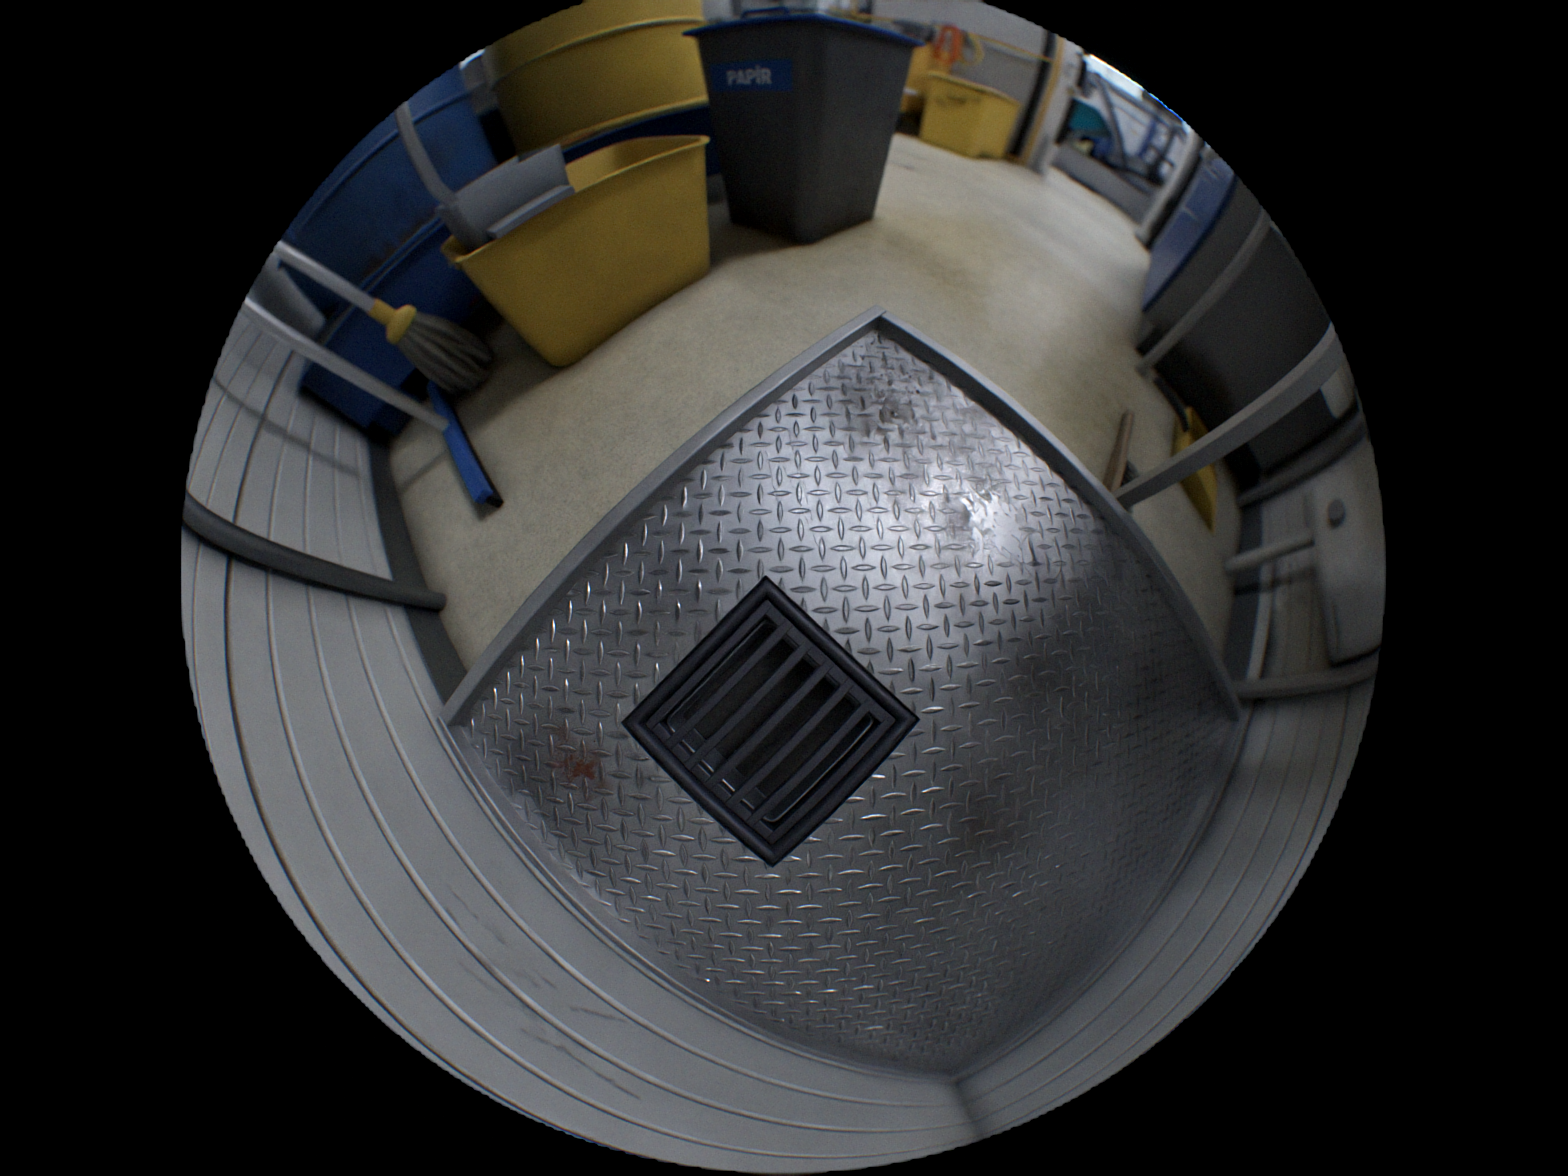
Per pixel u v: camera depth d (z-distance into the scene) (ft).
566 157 1.028
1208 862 0.505
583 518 1.394
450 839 0.597
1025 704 0.970
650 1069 0.291
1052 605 1.047
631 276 1.428
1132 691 0.958
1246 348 0.805
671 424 1.500
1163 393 1.396
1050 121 1.915
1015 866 0.827
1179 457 0.798
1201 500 1.362
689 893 0.834
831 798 0.922
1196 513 1.416
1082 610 1.040
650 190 1.048
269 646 0.305
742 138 1.217
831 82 0.718
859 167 1.439
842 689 1.015
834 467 1.166
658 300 1.698
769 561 1.089
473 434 1.538
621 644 1.028
